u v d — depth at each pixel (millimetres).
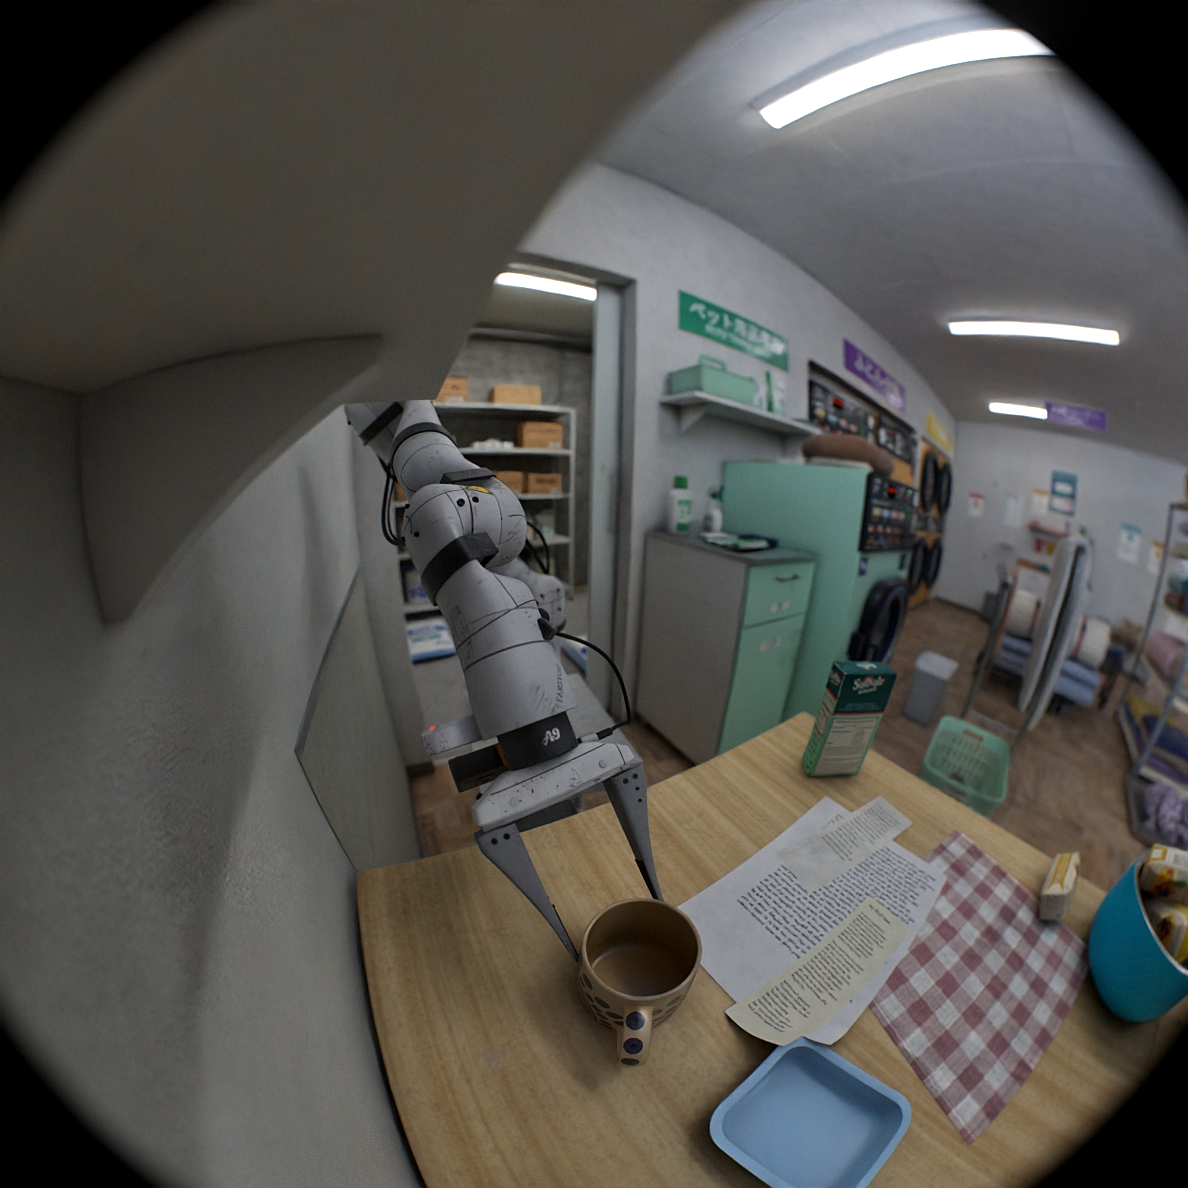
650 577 1605
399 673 1281
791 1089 122
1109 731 1103
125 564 78
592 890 337
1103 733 1116
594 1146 100
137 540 79
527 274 1930
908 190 620
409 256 61
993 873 247
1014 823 883
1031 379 1550
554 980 241
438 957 248
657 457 1505
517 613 268
